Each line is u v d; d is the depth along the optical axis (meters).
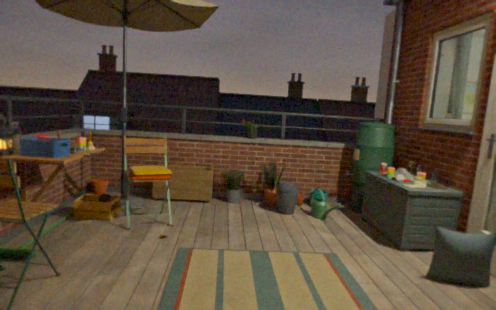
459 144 3.084
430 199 2.927
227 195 4.248
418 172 3.206
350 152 4.488
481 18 2.917
